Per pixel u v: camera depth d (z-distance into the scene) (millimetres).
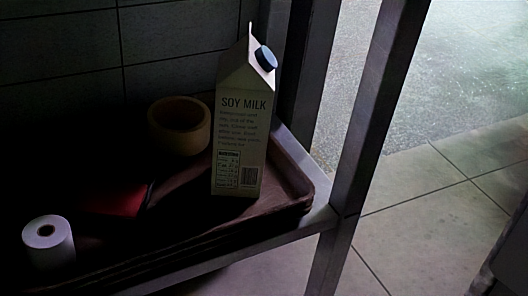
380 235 1164
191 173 772
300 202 725
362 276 1075
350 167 726
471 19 2037
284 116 1026
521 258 714
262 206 737
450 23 1994
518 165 1398
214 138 674
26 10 721
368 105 657
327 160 1334
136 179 729
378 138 693
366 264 1099
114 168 759
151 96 904
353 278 1069
